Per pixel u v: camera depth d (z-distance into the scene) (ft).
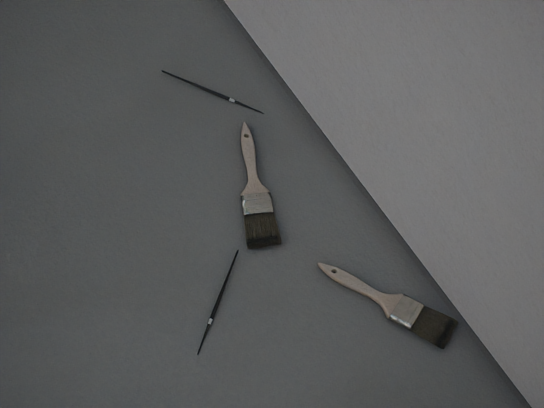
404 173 8.162
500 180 7.220
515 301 7.687
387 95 7.896
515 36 6.491
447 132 7.480
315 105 8.830
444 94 7.320
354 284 8.388
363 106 8.231
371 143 8.366
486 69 6.844
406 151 8.008
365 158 8.538
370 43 7.788
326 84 8.542
